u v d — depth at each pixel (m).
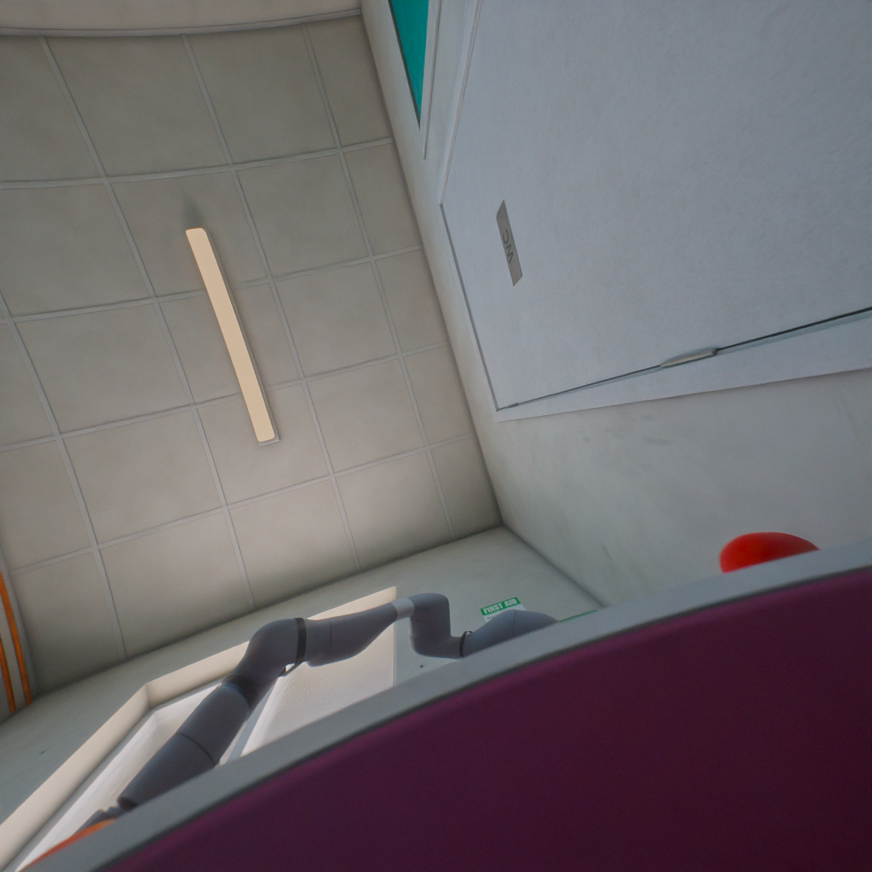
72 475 1.912
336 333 2.058
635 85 0.579
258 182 2.033
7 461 1.893
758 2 0.438
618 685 0.211
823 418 0.456
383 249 2.096
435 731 0.200
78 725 1.489
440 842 0.199
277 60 2.058
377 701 0.215
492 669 0.211
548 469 1.234
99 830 0.206
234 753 1.187
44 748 1.429
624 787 0.210
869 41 0.375
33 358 1.911
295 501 2.017
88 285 1.940
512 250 1.049
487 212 1.155
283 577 2.004
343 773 0.195
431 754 0.199
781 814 0.218
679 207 0.548
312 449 2.031
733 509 0.598
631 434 0.766
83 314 1.935
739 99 0.462
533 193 0.884
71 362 1.925
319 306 2.051
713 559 0.670
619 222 0.654
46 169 1.939
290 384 2.023
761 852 0.216
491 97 0.975
